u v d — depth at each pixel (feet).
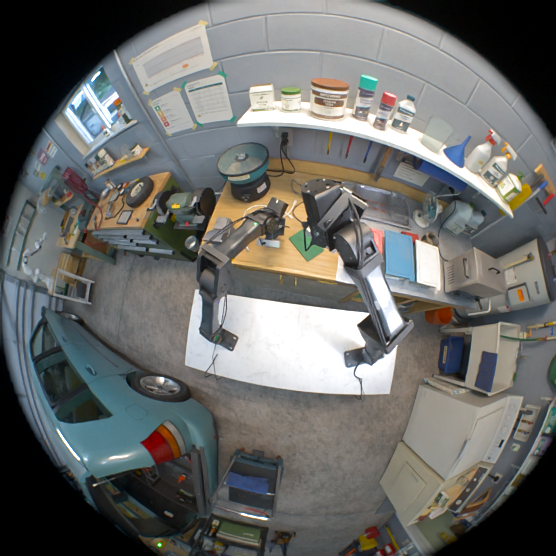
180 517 1.475
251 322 2.576
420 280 2.379
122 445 1.359
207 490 2.525
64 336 2.546
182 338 5.381
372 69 0.942
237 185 2.709
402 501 2.204
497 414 1.837
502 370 2.698
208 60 0.852
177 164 3.000
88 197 3.388
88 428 1.054
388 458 4.336
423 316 5.472
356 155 2.541
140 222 2.879
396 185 2.865
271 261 2.782
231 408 4.917
